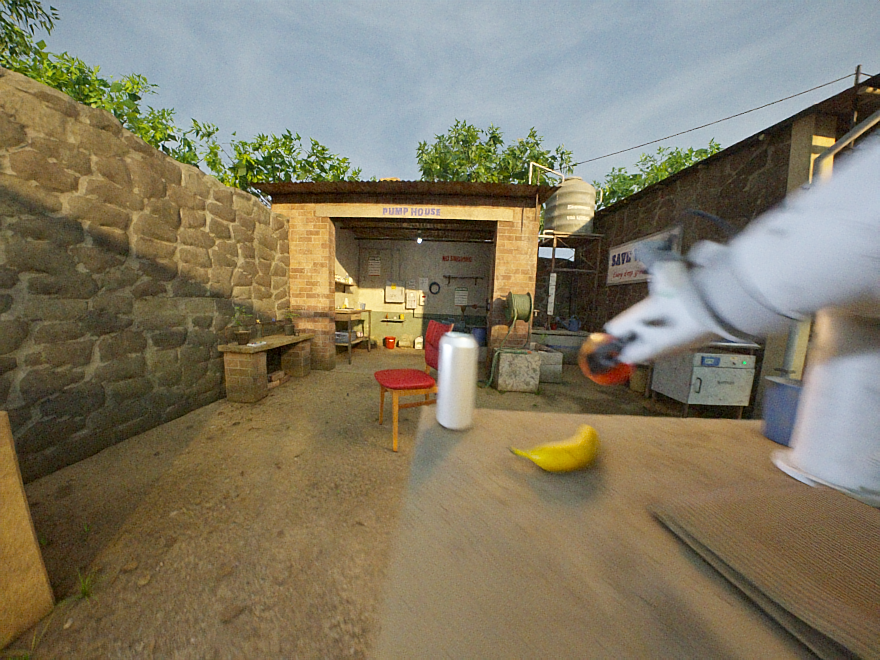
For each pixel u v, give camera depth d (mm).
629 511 269
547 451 335
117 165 1546
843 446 280
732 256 185
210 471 1488
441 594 186
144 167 1716
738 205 2472
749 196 2354
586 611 174
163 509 1174
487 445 403
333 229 3741
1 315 1085
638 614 170
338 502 1331
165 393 1980
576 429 464
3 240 1078
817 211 134
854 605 142
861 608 139
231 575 917
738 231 2473
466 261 5885
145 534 1031
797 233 144
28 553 659
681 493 296
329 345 3798
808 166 1869
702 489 302
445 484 310
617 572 202
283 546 1059
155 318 1885
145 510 1154
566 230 4775
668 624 163
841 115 1781
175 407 2066
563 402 2950
